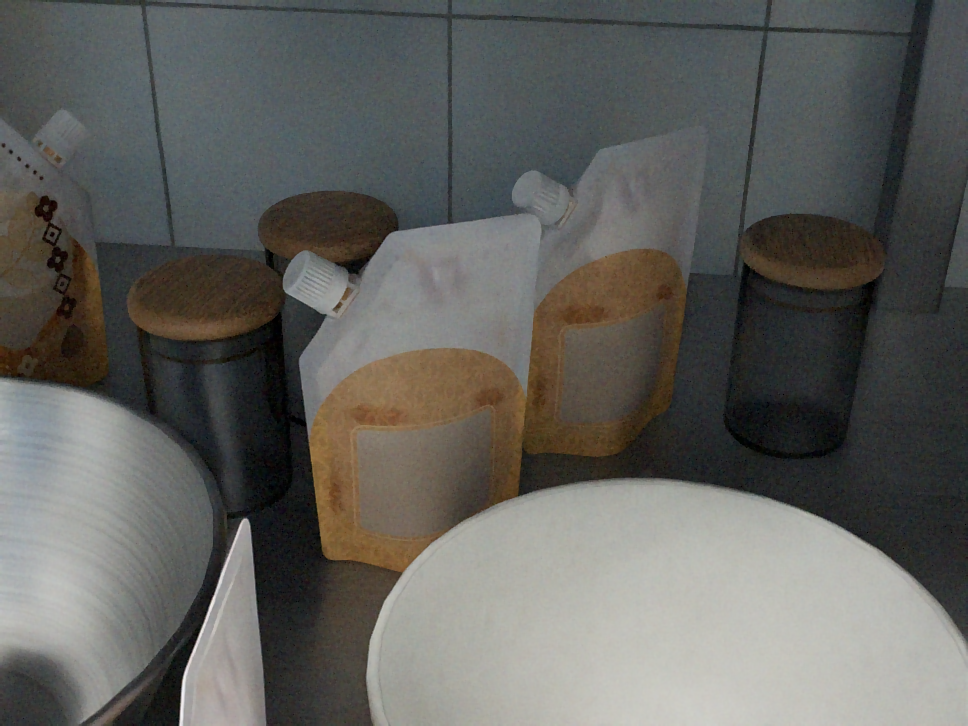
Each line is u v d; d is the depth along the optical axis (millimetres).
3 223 639
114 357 746
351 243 629
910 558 603
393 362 540
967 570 597
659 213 629
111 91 880
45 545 536
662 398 697
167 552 493
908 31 815
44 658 528
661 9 820
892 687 455
